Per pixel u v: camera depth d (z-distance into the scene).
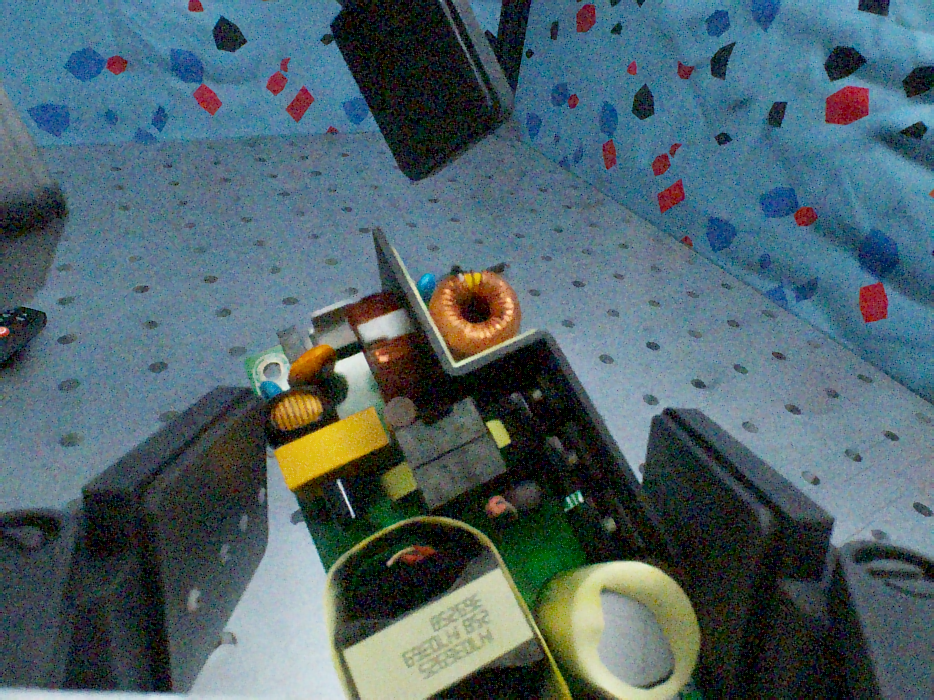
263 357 0.117
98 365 0.384
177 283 0.471
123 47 0.629
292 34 0.703
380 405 0.115
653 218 0.692
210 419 0.080
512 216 0.662
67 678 0.055
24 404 0.349
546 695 0.085
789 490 0.069
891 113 0.456
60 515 0.058
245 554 0.091
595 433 0.088
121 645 0.059
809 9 0.492
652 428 0.100
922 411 0.466
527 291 0.535
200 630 0.074
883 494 0.384
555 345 0.091
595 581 0.079
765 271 0.581
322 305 0.473
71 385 0.375
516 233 0.629
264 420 0.098
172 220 0.553
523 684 0.098
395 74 0.122
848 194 0.497
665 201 0.671
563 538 0.108
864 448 0.420
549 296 0.532
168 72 0.664
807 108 0.512
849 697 0.057
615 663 0.076
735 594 0.069
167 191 0.600
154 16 0.626
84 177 0.602
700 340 0.506
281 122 0.759
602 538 0.095
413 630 0.076
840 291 0.521
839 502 0.373
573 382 0.089
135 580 0.061
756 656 0.067
